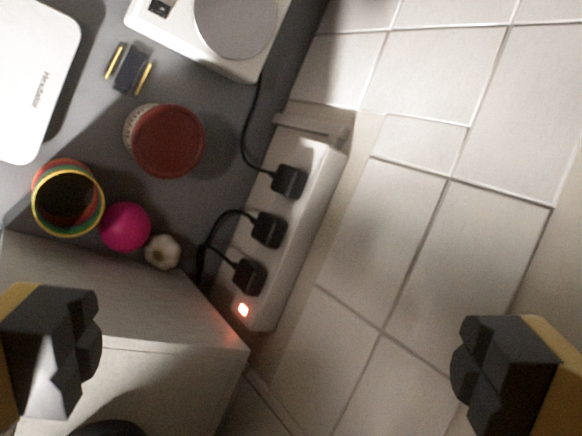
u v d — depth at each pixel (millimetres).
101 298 392
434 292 344
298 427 416
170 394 384
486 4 375
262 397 470
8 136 408
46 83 414
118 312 380
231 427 498
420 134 399
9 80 394
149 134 437
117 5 444
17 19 381
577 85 293
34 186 418
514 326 70
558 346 64
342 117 504
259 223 477
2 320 59
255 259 500
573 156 285
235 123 569
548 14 324
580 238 271
